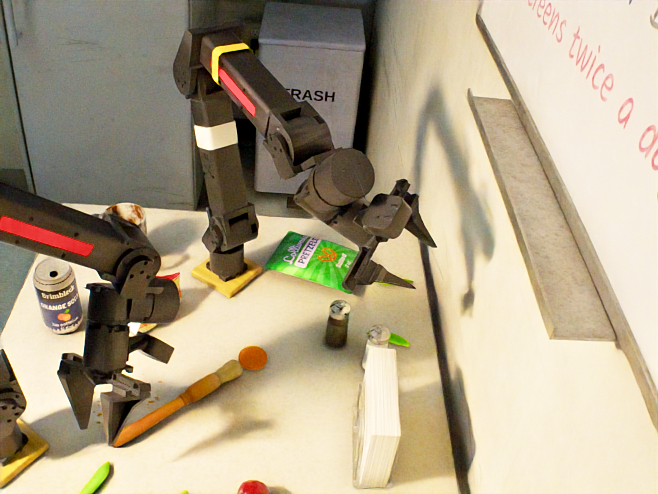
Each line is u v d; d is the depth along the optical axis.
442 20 1.354
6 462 0.873
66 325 1.065
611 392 0.560
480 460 0.915
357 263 0.910
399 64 1.909
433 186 1.355
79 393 0.893
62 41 2.032
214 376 1.019
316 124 0.879
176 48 2.061
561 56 0.688
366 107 2.736
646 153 0.505
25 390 0.990
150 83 2.132
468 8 1.143
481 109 0.807
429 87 1.454
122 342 0.863
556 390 0.679
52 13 1.973
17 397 0.828
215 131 1.056
